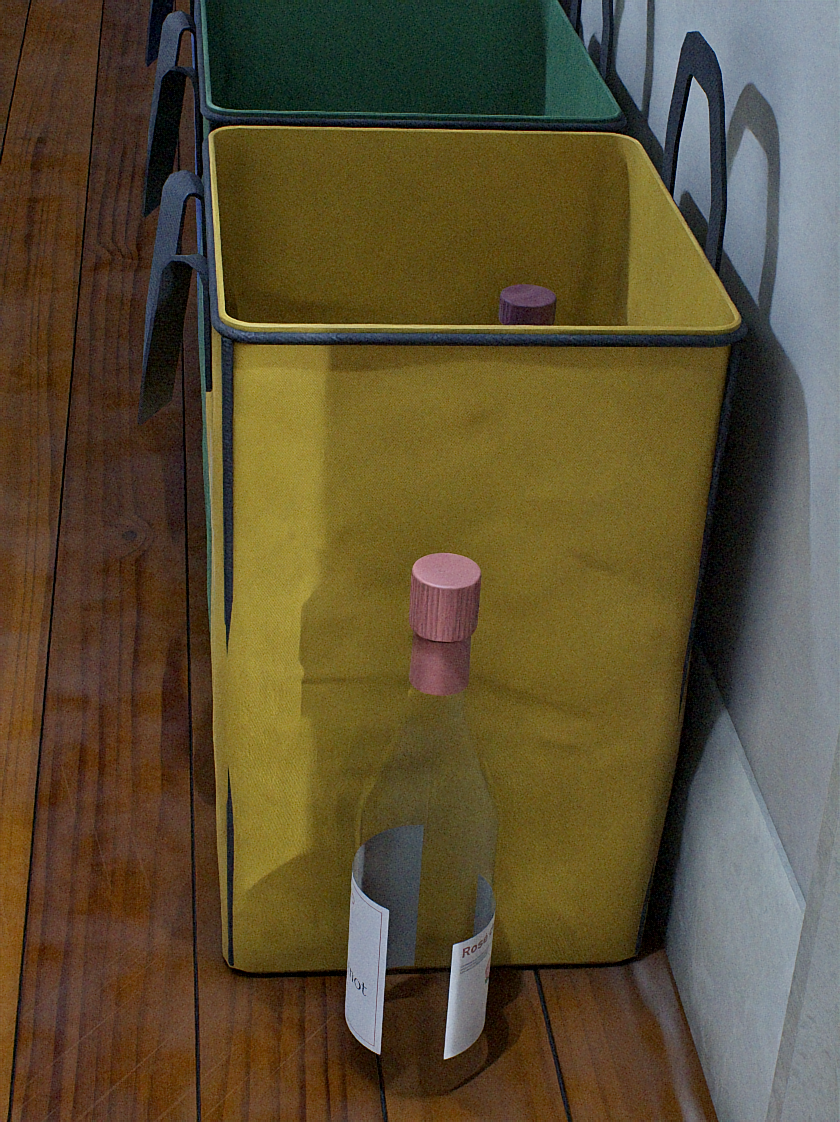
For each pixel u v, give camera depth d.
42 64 2.574
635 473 1.026
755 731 1.089
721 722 1.137
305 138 1.211
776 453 1.049
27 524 1.597
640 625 1.071
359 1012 1.087
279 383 0.982
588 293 1.278
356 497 1.017
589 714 1.097
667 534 1.047
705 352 0.998
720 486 1.156
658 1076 1.124
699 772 1.145
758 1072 1.023
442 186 1.235
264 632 1.049
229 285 1.249
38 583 1.524
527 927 1.173
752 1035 1.033
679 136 1.135
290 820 1.113
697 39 1.075
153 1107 1.084
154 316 1.049
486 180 1.236
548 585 1.054
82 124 2.392
